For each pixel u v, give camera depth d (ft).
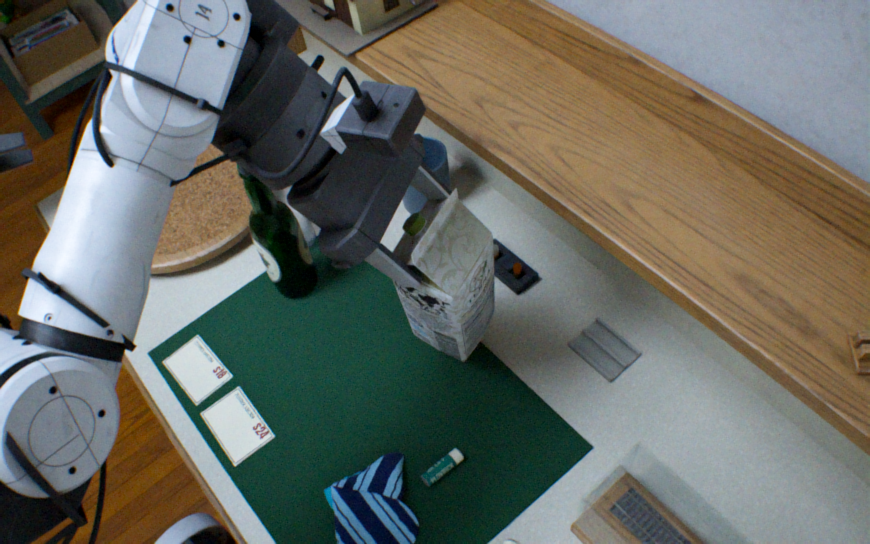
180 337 2.874
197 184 3.239
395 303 2.860
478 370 2.645
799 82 1.668
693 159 1.930
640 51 1.972
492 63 2.259
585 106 2.096
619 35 2.082
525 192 2.965
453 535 2.299
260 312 2.905
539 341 2.701
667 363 2.588
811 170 1.697
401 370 2.679
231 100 1.464
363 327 2.809
